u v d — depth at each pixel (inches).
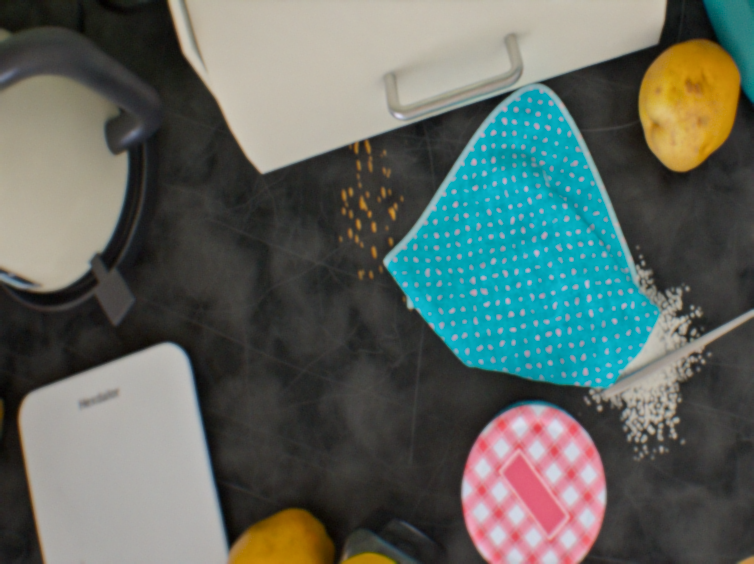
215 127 22.36
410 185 22.19
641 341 20.55
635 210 22.22
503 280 21.08
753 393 21.36
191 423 20.13
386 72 19.48
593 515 16.02
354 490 20.64
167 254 21.65
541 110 22.52
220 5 17.43
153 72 22.63
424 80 20.15
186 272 21.57
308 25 18.13
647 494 20.82
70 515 19.49
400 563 17.05
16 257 17.40
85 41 15.50
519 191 21.61
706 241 22.11
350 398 21.09
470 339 20.68
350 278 21.68
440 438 20.96
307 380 21.14
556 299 20.92
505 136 22.41
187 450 19.99
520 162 21.88
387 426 20.98
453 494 20.70
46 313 21.20
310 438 20.85
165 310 21.35
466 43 19.60
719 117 20.18
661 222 22.18
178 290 21.47
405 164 22.30
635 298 21.10
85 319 21.21
